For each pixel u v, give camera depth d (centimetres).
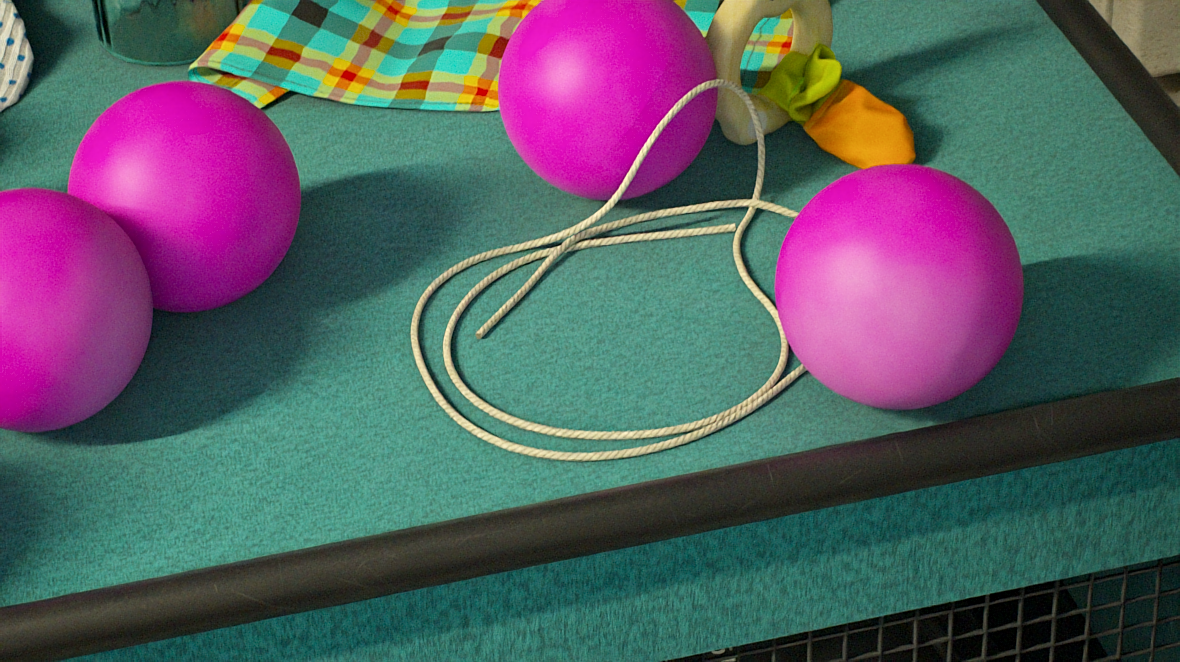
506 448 105.5
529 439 106.1
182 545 102.0
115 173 108.6
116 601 98.5
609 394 108.1
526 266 115.3
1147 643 171.8
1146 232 115.2
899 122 119.9
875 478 103.0
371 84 127.0
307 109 126.2
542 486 103.7
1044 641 180.9
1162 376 107.3
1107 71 124.6
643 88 113.3
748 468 102.6
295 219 111.9
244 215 109.0
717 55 118.5
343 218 118.9
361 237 117.7
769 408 106.9
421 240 117.3
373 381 109.5
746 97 116.7
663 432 105.6
